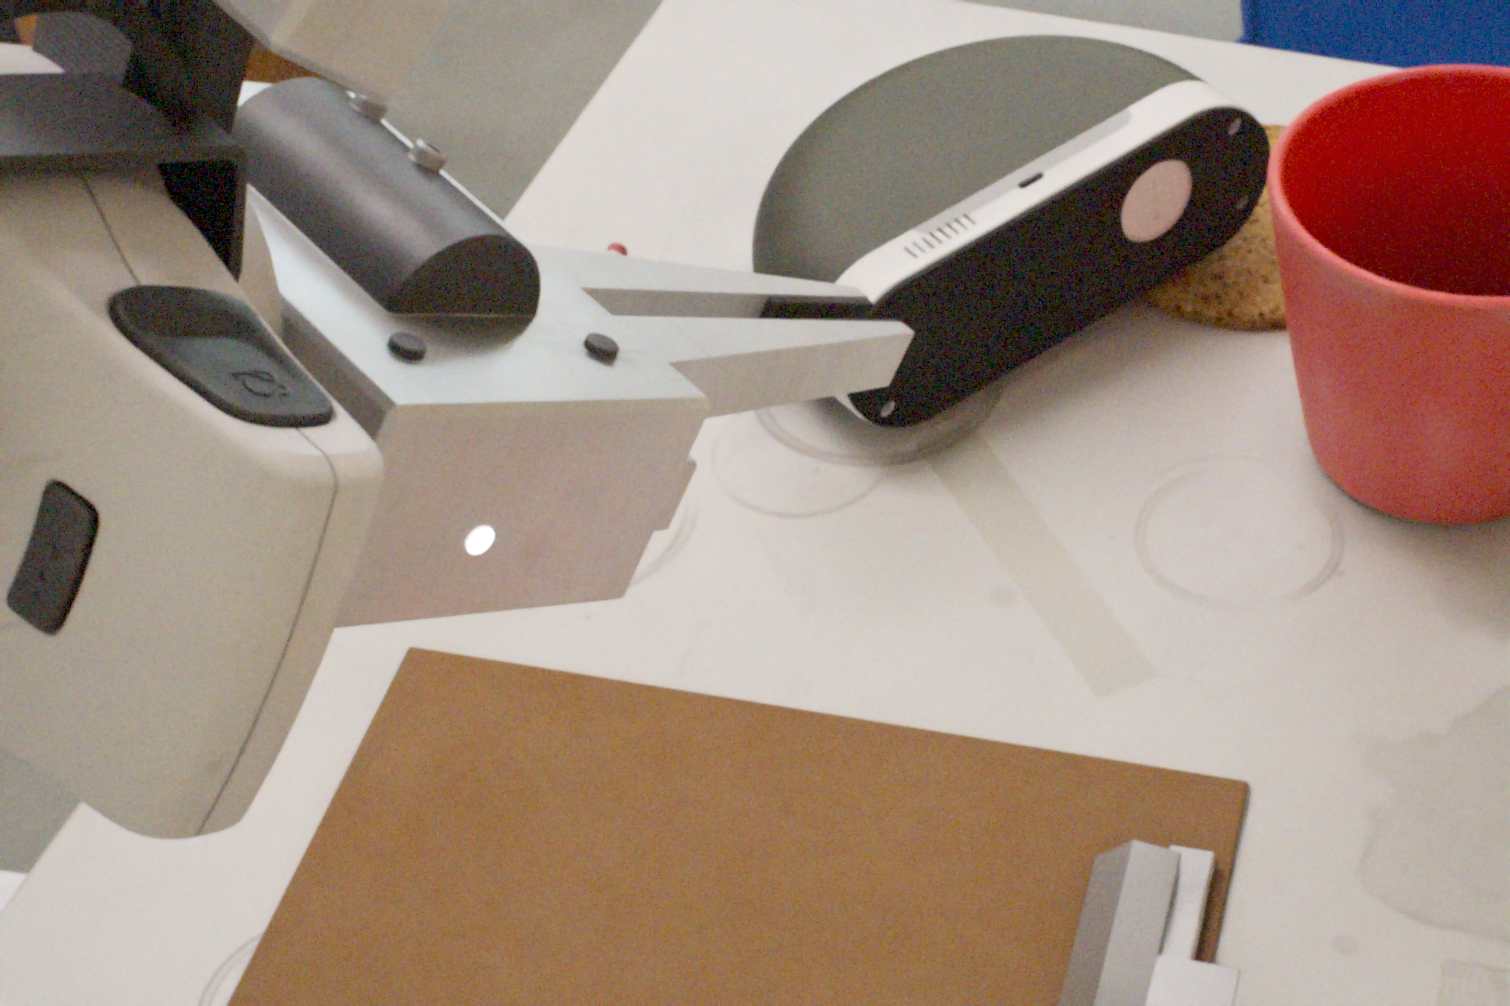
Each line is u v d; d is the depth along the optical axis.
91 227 0.370
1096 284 0.820
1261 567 0.763
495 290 0.441
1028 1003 0.661
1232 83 0.927
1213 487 0.787
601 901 0.695
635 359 0.452
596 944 0.685
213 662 0.358
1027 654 0.747
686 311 0.533
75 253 0.365
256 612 0.355
